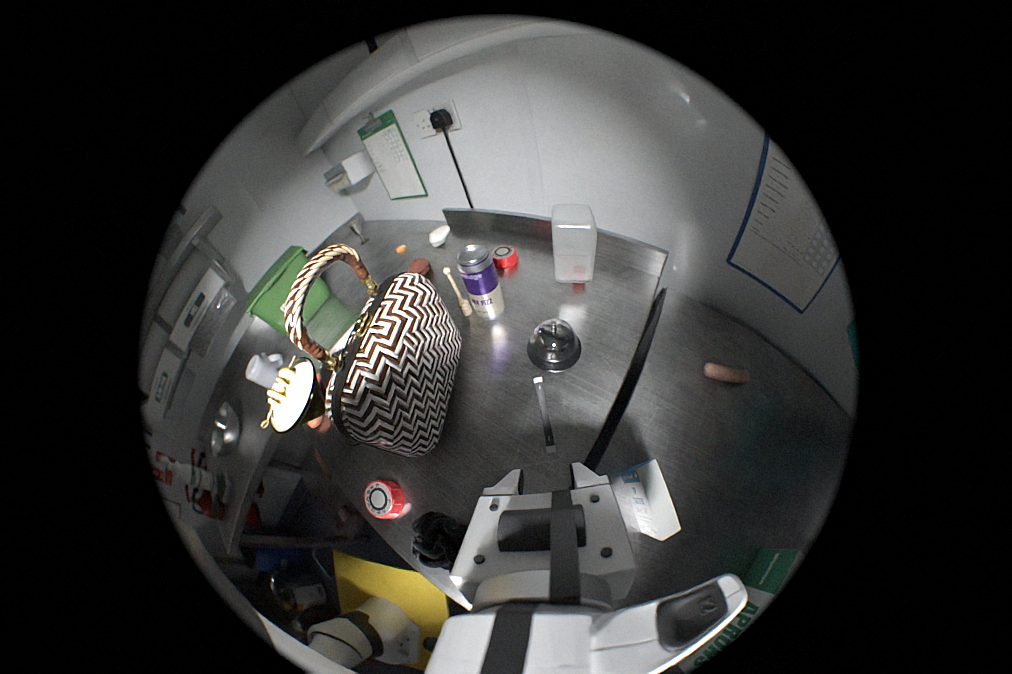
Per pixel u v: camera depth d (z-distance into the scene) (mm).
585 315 390
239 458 424
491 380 368
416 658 247
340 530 925
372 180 655
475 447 324
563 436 307
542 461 297
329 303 619
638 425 314
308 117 358
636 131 213
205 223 225
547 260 474
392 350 215
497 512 138
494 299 375
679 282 420
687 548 206
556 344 321
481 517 136
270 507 982
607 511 117
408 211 745
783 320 256
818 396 199
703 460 261
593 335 369
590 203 405
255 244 559
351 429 190
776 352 286
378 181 649
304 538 659
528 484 287
